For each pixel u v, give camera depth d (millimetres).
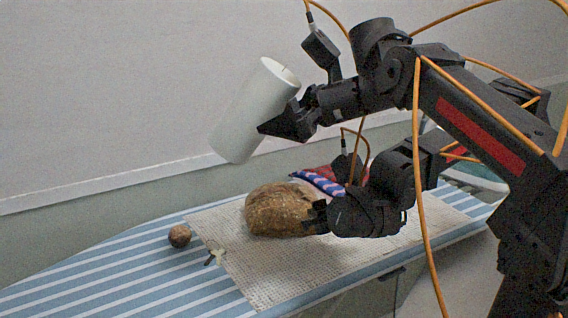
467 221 1044
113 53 877
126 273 852
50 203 926
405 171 666
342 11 1118
